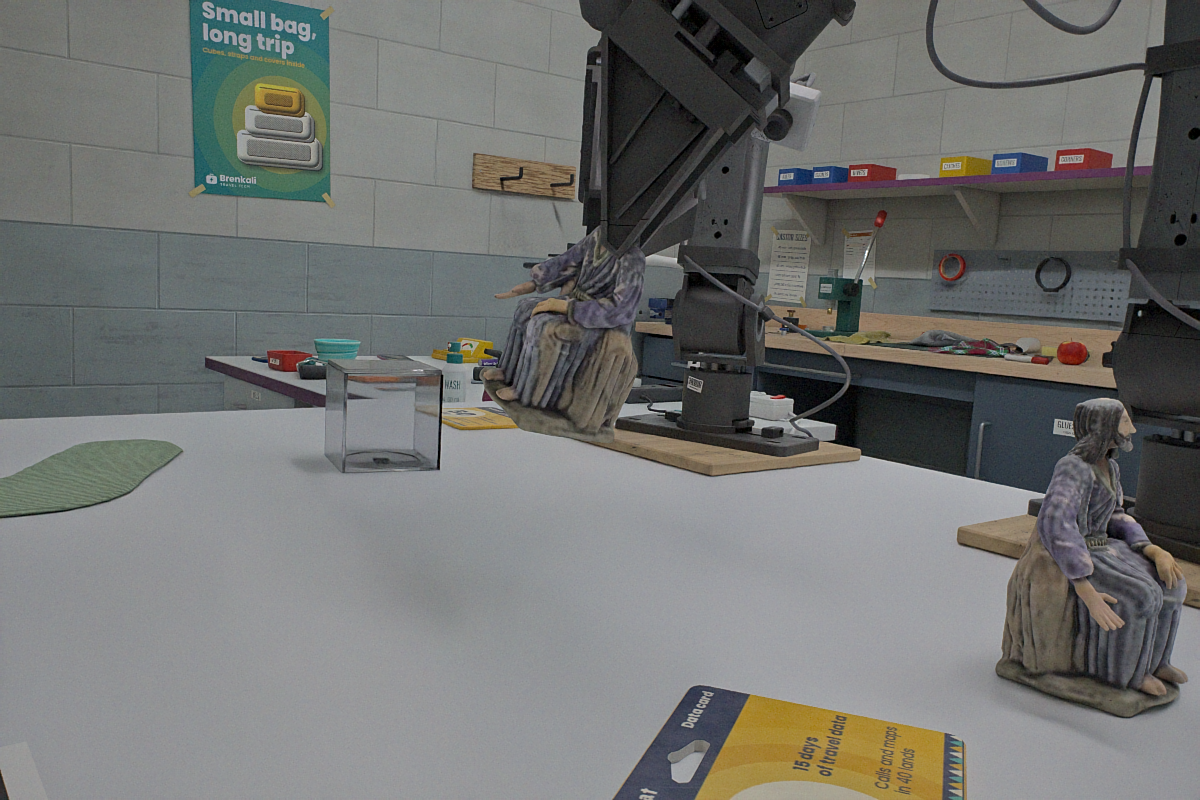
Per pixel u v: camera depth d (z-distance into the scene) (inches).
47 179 110.00
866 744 13.69
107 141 112.99
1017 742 14.44
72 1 109.36
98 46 111.33
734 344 35.76
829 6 17.42
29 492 25.13
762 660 16.95
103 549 21.21
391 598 19.03
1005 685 16.52
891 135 150.12
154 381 119.16
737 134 19.25
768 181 169.67
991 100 137.39
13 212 108.51
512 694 15.02
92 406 115.52
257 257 124.50
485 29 139.37
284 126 124.32
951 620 19.64
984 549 25.16
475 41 138.68
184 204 118.64
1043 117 131.73
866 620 19.33
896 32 149.02
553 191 148.63
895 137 149.58
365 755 12.94
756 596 20.40
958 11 140.99
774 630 18.46
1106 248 125.81
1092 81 126.70
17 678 14.75
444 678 15.47
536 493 28.78
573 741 13.63
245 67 120.69
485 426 39.78
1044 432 107.78
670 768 12.69
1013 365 109.72
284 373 87.62
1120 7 123.90
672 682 15.80
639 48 16.93
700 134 17.80
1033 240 133.18
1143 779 13.59
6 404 110.41
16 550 20.85
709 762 12.91
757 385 141.73
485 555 22.24
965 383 115.88
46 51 108.49
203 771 12.36
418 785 12.27
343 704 14.39
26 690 14.37
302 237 127.57
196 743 13.05
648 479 31.70
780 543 24.72
